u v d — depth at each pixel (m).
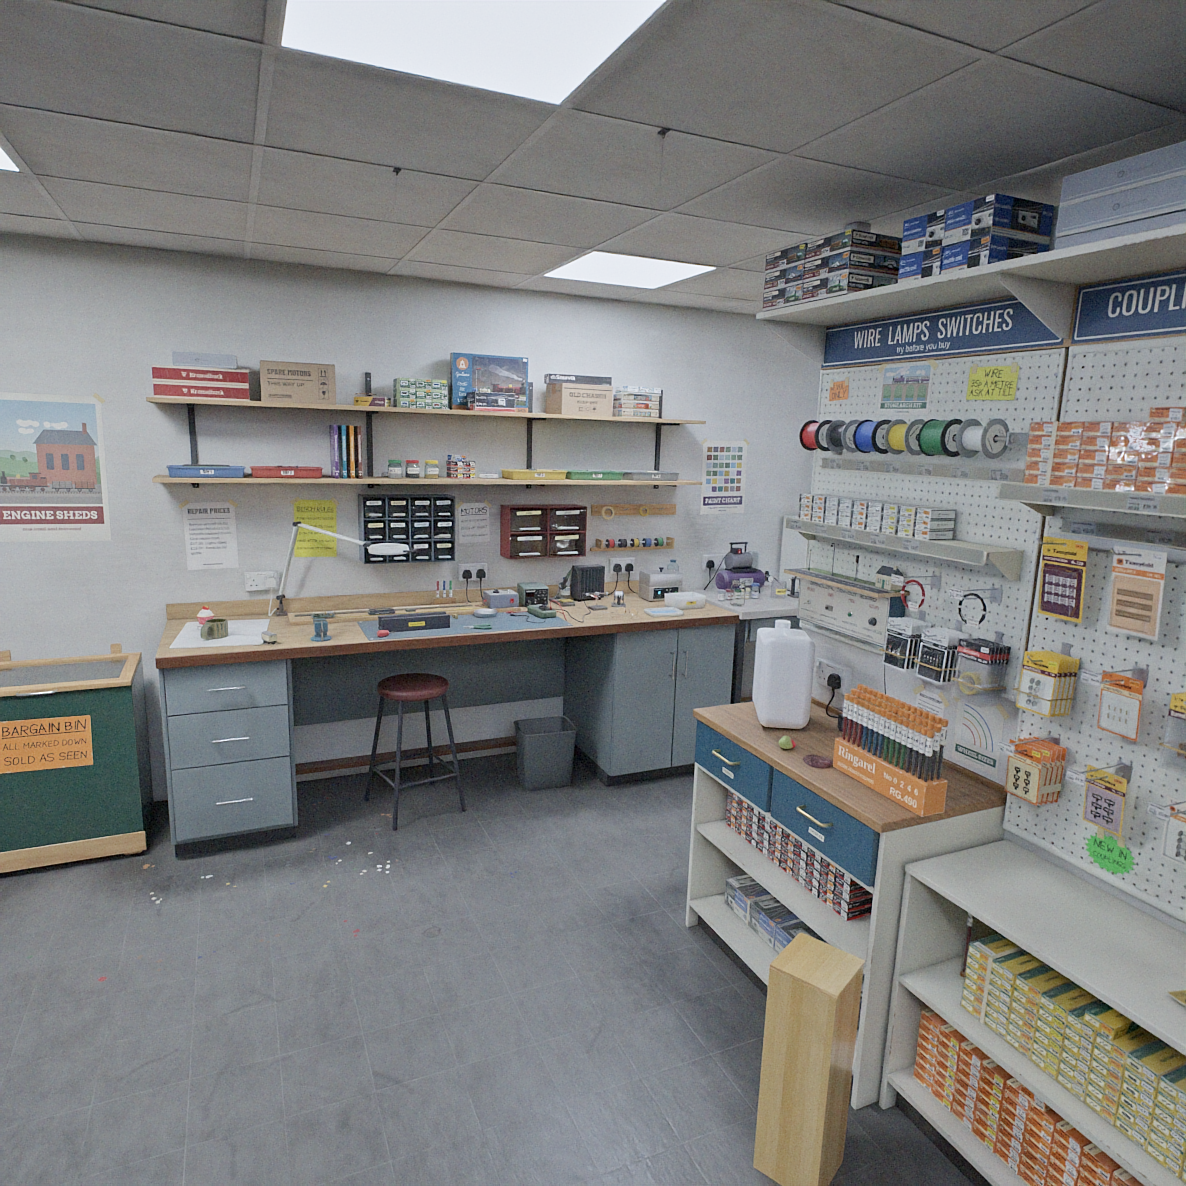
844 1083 1.869
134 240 3.154
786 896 2.373
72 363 3.259
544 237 2.901
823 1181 1.852
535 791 3.927
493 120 1.829
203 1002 2.424
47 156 2.178
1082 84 1.553
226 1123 2.006
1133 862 1.808
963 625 2.201
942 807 2.003
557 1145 1.974
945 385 2.216
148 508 3.467
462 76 1.608
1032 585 2.004
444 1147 1.958
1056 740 1.963
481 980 2.560
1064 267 1.691
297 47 1.507
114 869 3.128
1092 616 1.868
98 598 3.454
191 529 3.549
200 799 3.161
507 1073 2.191
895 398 2.383
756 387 4.602
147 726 3.534
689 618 3.912
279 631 3.421
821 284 2.244
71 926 2.768
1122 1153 1.535
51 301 3.193
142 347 3.347
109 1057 2.203
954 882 1.912
